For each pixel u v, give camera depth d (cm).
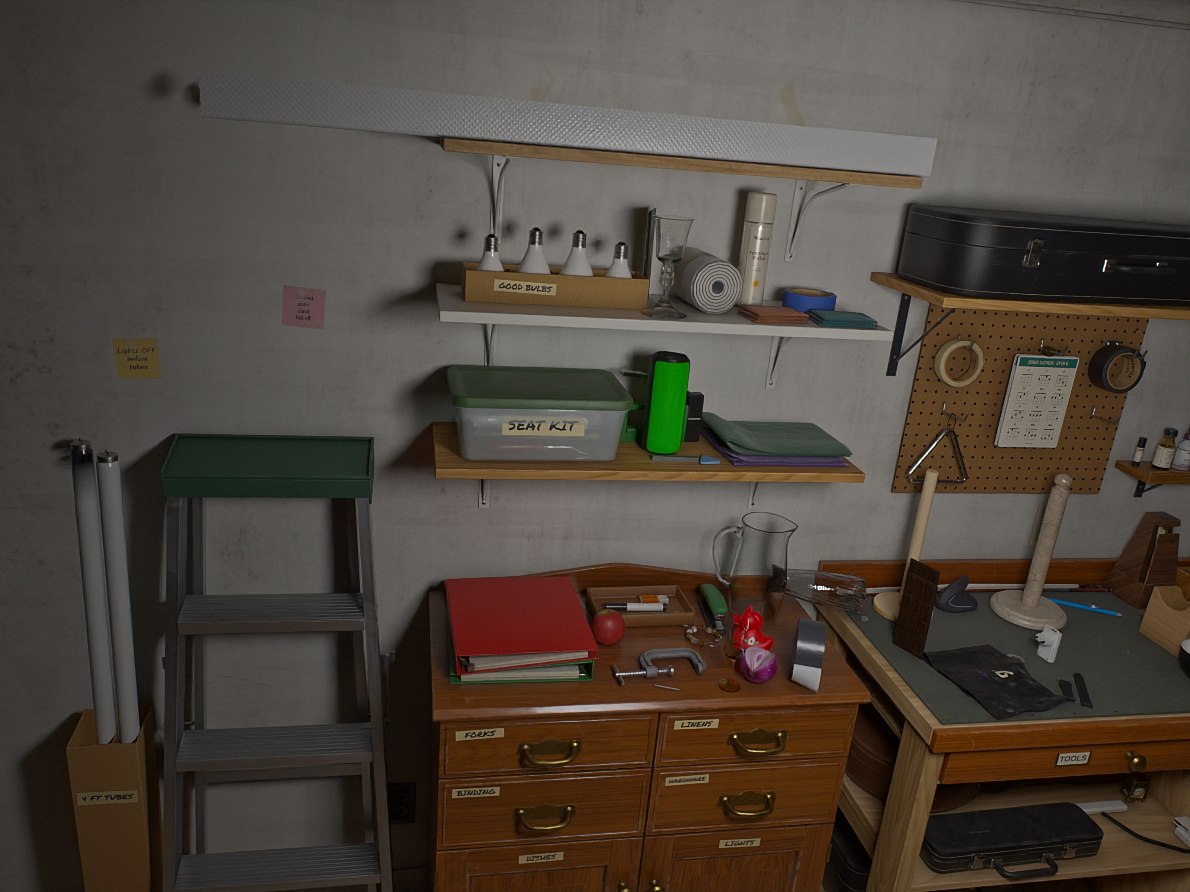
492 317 153.0
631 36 167.0
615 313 161.4
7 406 169.4
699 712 169.0
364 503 174.8
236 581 189.5
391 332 177.6
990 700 173.6
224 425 177.9
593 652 170.9
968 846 185.8
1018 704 172.4
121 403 173.0
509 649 166.0
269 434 180.1
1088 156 191.4
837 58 175.1
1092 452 214.8
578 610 181.7
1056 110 186.6
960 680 179.8
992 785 211.1
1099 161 192.2
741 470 172.8
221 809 207.8
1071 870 189.9
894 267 192.1
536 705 161.4
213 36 154.9
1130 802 211.4
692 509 203.2
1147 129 191.7
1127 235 169.7
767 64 173.1
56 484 176.0
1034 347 202.2
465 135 145.3
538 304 162.9
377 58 160.6
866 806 203.2
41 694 190.3
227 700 198.6
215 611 177.1
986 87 182.3
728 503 204.4
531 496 195.0
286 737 188.7
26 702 190.3
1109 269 170.9
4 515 176.2
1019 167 189.4
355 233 170.1
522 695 163.9
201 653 185.1
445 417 185.5
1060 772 176.8
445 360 181.5
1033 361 198.9
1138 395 214.4
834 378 198.5
